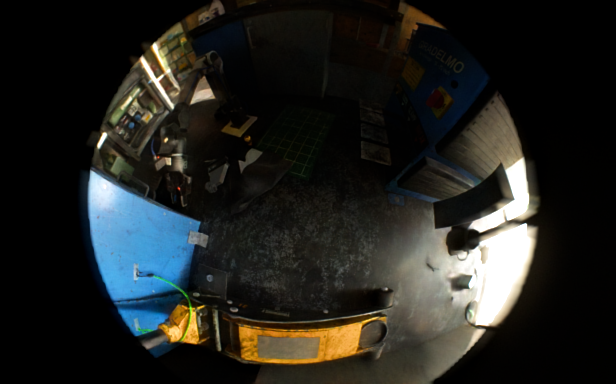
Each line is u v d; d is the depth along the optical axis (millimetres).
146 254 209
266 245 473
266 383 149
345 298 410
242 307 312
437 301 366
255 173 542
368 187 546
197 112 764
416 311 365
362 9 172
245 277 432
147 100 520
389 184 479
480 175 202
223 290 336
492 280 663
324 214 510
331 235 485
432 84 198
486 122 90
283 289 423
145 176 586
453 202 269
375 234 484
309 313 342
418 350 247
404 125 536
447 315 324
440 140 219
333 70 581
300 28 316
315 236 484
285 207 518
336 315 329
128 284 117
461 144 171
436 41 101
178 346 210
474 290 336
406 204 522
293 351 236
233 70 536
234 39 343
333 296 414
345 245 473
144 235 210
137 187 558
